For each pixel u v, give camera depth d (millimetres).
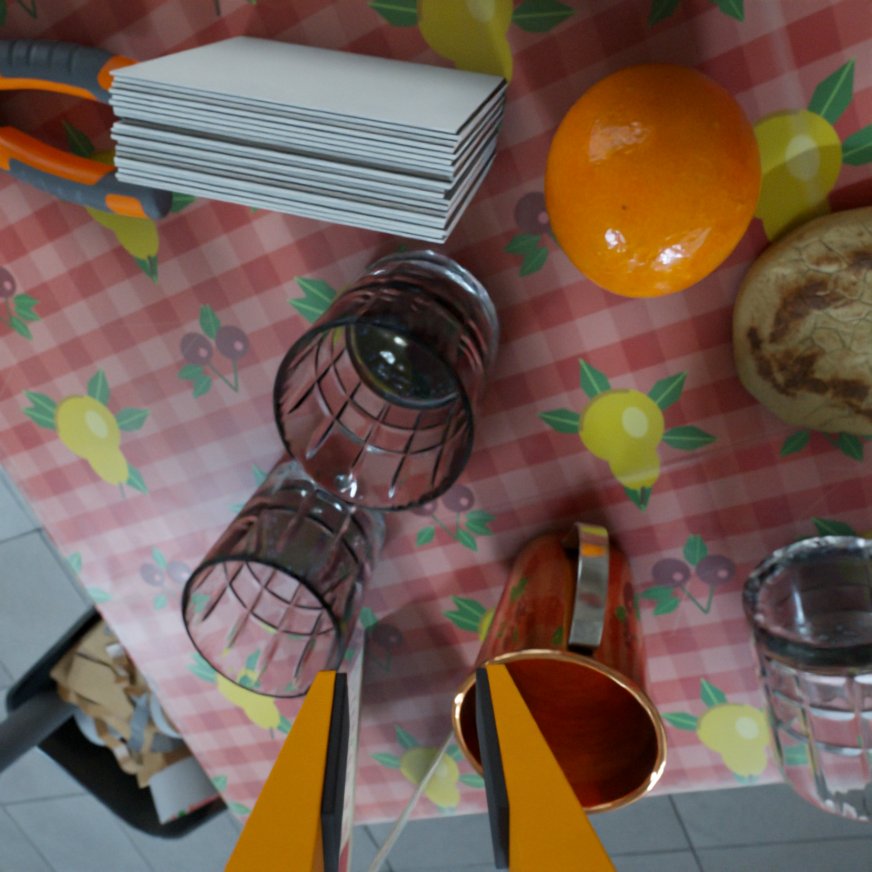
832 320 337
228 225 402
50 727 1035
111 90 273
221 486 475
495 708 137
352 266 395
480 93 307
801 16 307
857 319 333
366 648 502
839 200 331
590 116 286
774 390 355
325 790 121
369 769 549
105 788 1105
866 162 323
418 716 516
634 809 1564
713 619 431
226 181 277
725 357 370
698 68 323
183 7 362
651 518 415
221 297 421
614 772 378
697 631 437
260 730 560
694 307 363
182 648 543
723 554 413
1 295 454
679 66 288
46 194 420
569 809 115
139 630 546
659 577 428
